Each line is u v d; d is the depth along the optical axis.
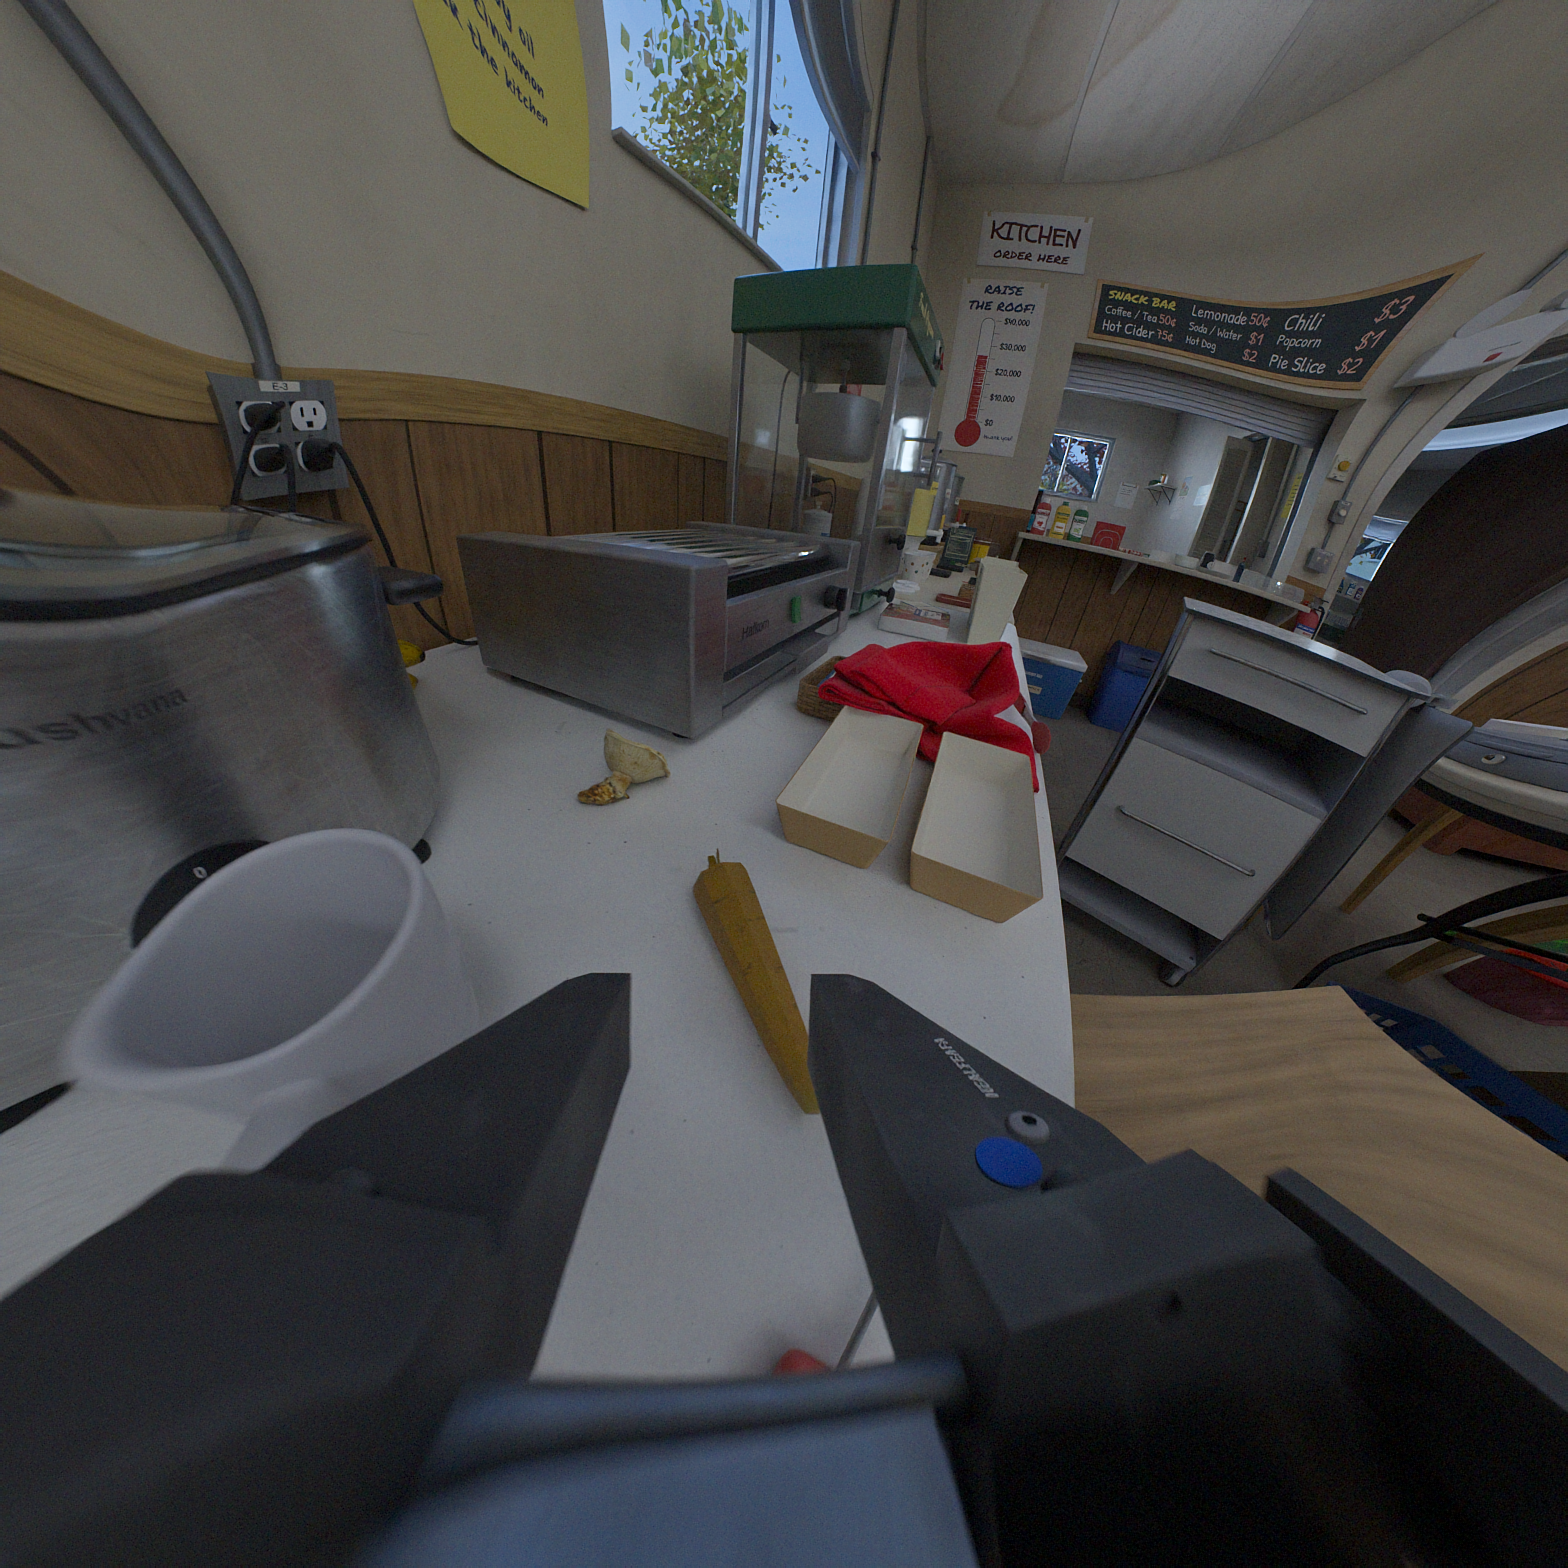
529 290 0.482
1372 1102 0.198
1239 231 1.277
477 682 0.459
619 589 0.327
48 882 0.088
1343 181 1.171
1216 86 1.089
